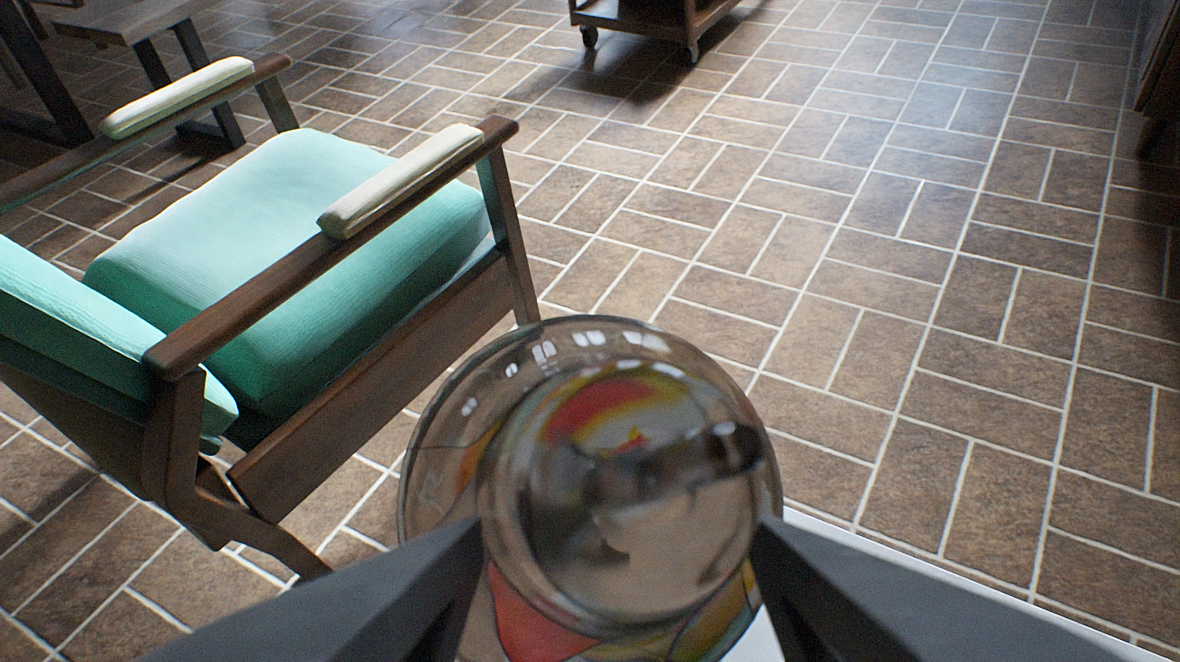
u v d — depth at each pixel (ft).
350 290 3.868
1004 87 7.358
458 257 4.351
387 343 3.988
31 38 7.441
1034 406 4.621
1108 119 6.782
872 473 4.395
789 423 4.711
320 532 4.478
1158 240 5.577
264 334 3.673
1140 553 3.896
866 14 8.850
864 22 8.702
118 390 2.965
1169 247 5.512
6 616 4.283
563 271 6.001
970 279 5.477
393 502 4.580
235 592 4.249
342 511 4.569
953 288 5.428
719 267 5.849
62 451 5.147
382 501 4.593
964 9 8.688
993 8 8.632
